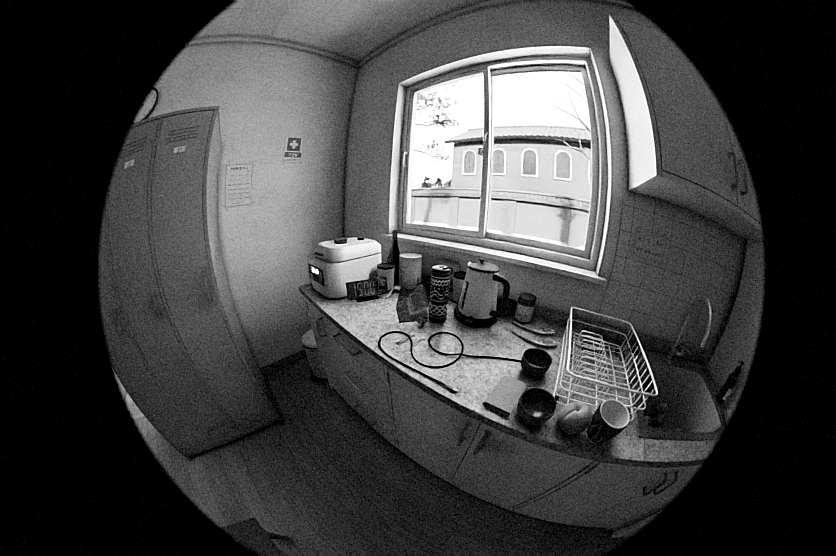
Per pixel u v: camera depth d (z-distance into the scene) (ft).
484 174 3.023
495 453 1.323
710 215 0.636
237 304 3.233
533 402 1.224
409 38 2.628
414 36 2.544
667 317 1.395
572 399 1.153
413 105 3.463
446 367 1.729
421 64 2.737
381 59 3.254
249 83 1.835
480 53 2.053
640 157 1.070
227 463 1.144
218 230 2.505
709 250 0.803
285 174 3.599
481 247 3.272
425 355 1.881
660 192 1.077
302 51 2.307
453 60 2.365
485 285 2.297
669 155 0.652
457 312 2.640
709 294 0.835
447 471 1.936
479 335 2.240
